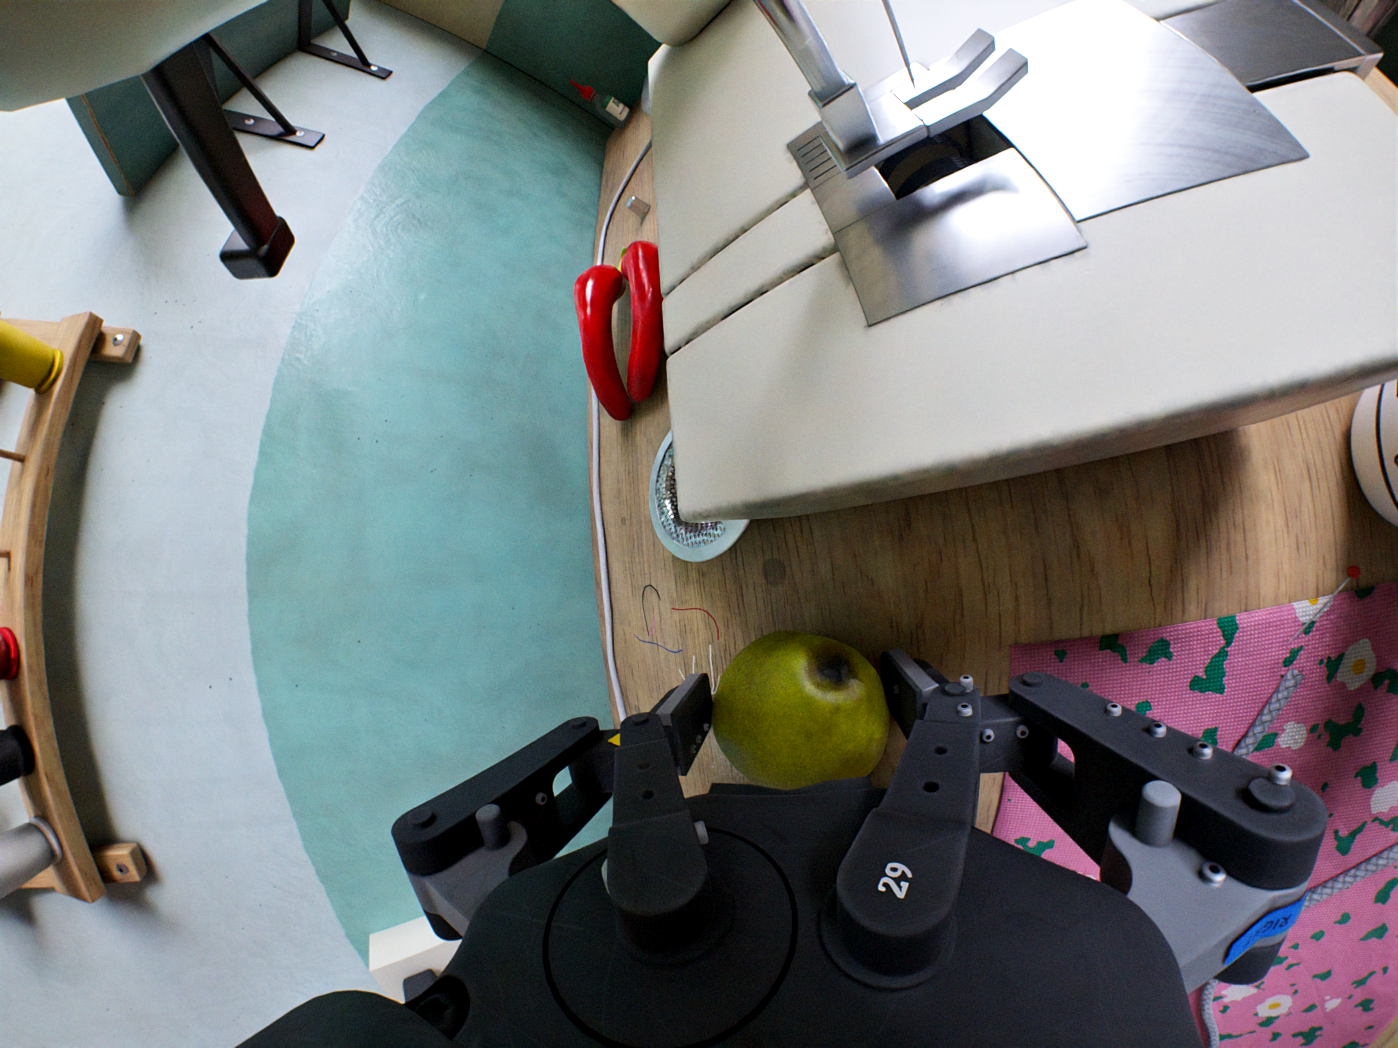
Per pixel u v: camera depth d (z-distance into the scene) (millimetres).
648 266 181
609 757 67
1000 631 77
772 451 65
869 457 51
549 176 300
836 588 124
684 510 84
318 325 129
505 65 239
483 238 234
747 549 158
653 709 92
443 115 185
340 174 120
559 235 306
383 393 168
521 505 241
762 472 67
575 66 279
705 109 86
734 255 74
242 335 86
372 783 109
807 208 58
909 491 69
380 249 160
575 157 336
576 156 338
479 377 227
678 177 95
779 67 60
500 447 235
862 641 114
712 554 141
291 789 69
